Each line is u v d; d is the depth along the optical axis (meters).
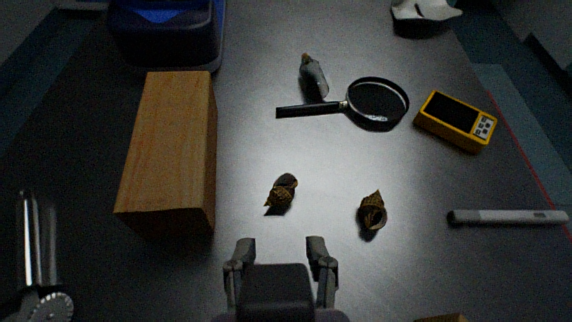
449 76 0.524
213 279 0.316
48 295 0.294
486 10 2.382
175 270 0.321
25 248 0.310
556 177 1.456
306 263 0.329
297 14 0.631
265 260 0.330
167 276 0.317
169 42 0.437
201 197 0.280
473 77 0.524
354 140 0.433
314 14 0.633
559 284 0.323
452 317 0.233
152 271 0.320
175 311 0.298
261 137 0.432
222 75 0.510
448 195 0.384
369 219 0.338
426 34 0.600
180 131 0.323
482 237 0.352
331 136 0.437
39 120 0.440
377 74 0.522
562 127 1.653
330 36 0.587
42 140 0.419
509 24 2.248
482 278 0.324
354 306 0.305
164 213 0.277
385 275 0.323
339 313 0.102
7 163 0.395
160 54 0.454
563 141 1.593
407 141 0.435
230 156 0.411
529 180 0.400
